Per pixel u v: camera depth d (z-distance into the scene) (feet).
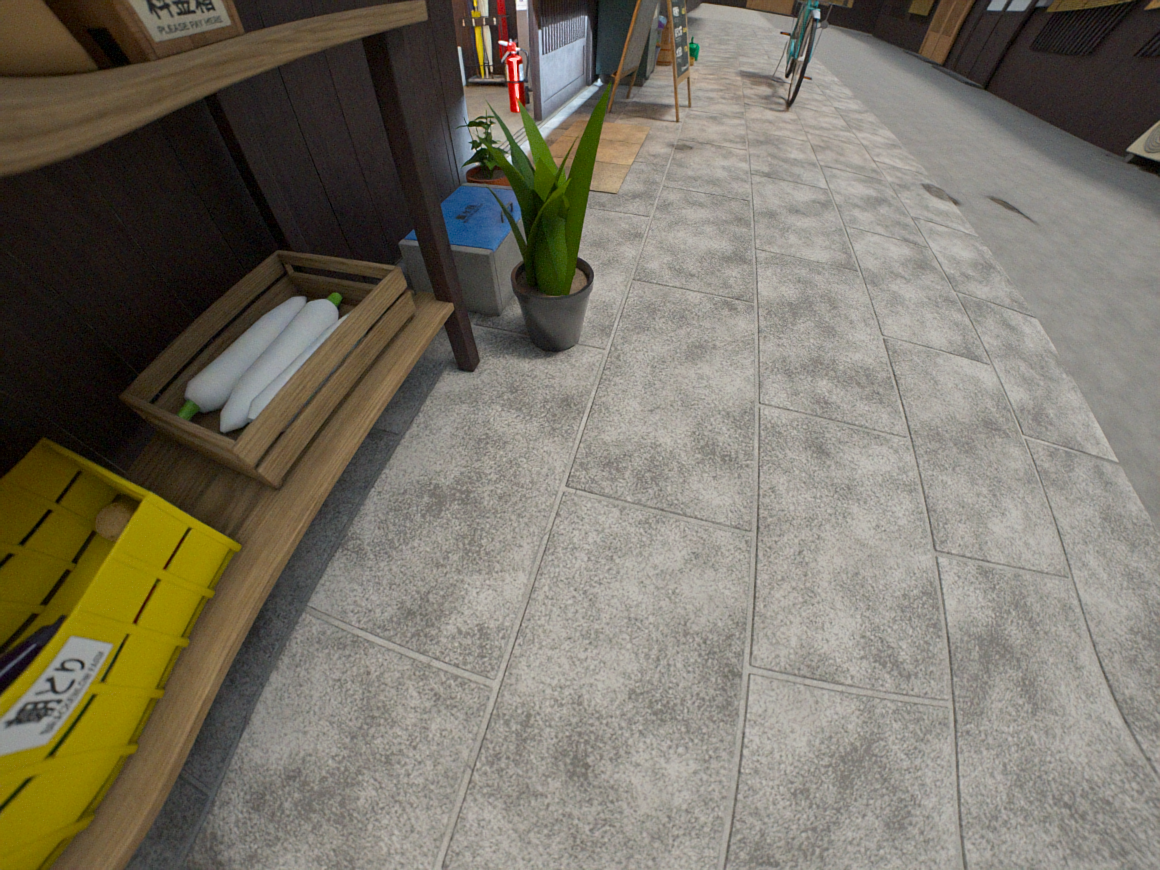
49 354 1.461
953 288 4.233
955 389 3.241
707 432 2.934
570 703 1.934
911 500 2.603
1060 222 6.221
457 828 1.586
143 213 1.750
